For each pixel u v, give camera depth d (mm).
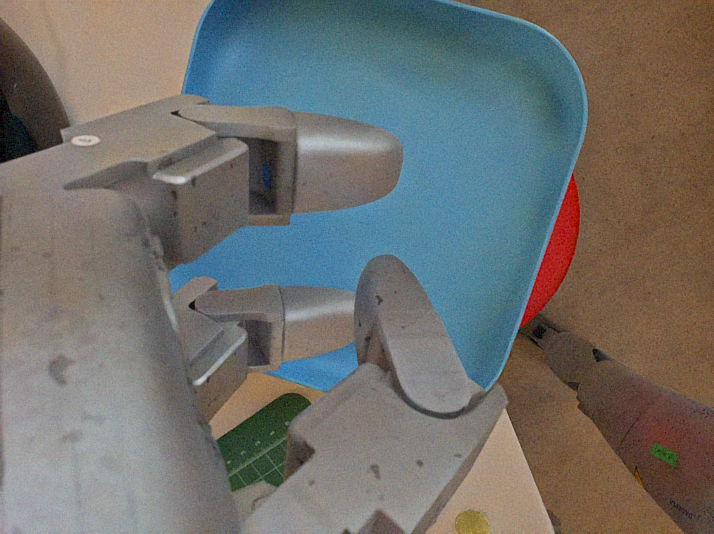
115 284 55
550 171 207
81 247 57
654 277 918
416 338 96
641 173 898
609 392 473
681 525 338
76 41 230
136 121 95
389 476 71
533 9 884
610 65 882
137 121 95
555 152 207
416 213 221
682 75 871
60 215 61
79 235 59
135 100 230
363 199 122
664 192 898
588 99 893
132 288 56
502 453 232
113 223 63
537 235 204
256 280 232
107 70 230
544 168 210
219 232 100
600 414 465
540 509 233
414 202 220
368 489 69
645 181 899
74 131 87
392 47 213
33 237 57
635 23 869
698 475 335
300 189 112
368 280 116
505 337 207
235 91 223
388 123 217
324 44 216
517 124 212
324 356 232
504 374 969
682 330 924
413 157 218
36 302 50
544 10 883
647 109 884
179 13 223
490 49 207
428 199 219
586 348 639
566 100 200
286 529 63
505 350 201
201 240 95
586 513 986
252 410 243
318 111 220
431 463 74
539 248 196
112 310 52
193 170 86
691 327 921
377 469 72
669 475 354
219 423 245
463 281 222
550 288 493
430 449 76
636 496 971
